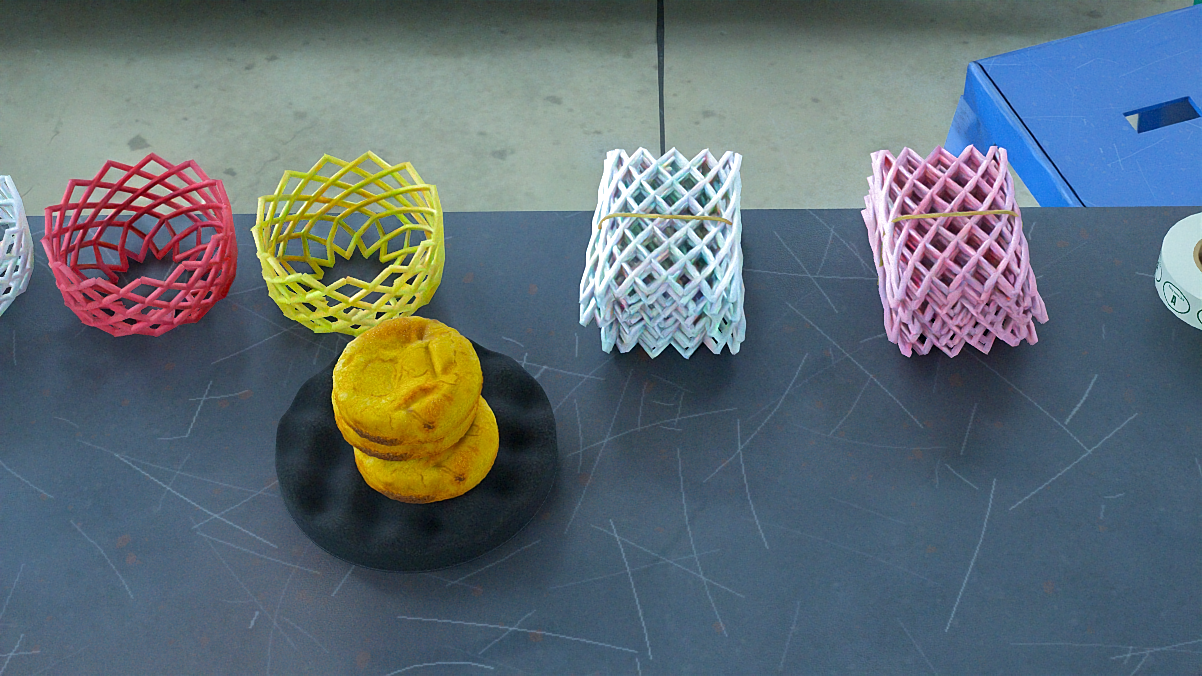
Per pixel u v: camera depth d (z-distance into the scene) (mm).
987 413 1102
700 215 1135
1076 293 1160
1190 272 1138
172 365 1141
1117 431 1090
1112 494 1062
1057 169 1819
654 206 1150
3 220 1200
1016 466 1076
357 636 1015
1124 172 1805
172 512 1071
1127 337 1136
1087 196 1786
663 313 1107
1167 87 1881
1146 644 999
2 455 1100
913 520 1054
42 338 1158
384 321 1050
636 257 1149
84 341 1156
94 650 1013
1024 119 1856
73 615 1028
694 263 1123
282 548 1053
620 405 1113
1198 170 1804
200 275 1126
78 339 1157
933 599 1021
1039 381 1116
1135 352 1128
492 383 1097
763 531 1052
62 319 1168
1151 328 1140
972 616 1013
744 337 1122
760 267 1180
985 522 1052
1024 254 1111
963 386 1115
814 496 1067
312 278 1107
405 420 1010
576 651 1006
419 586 1035
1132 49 1918
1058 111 1862
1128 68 1900
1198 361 1122
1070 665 992
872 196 1185
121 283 1186
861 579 1030
